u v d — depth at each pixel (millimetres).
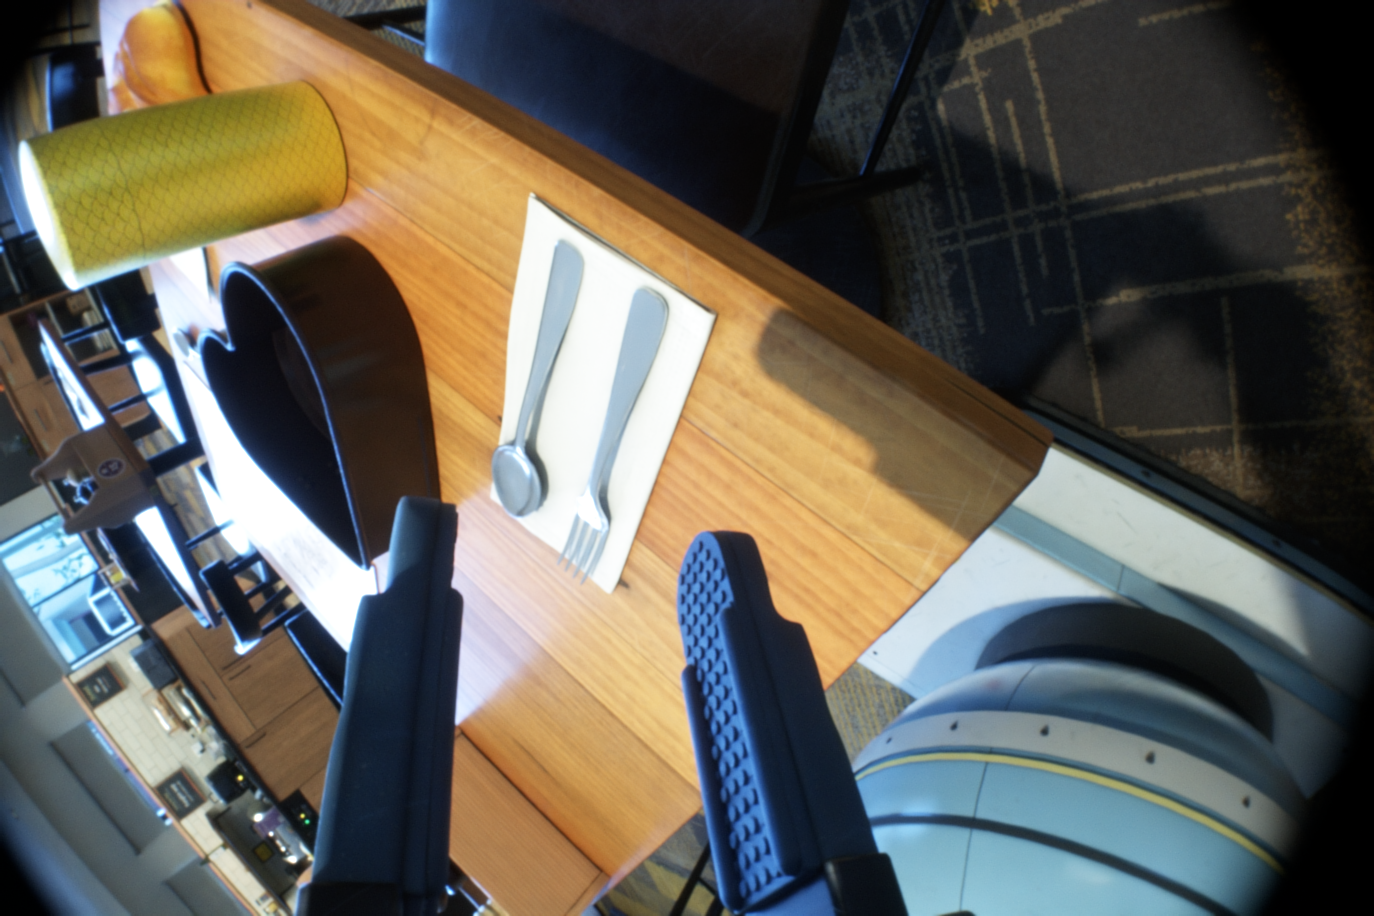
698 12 469
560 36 552
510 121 293
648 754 481
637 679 436
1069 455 765
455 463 451
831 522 270
